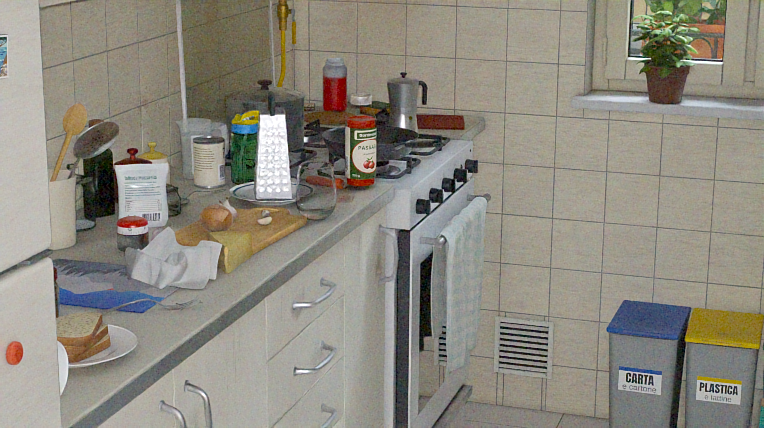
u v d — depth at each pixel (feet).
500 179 13.972
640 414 13.114
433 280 11.614
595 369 14.144
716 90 13.508
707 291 13.613
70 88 10.210
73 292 8.434
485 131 13.902
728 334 12.813
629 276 13.810
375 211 10.750
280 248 9.395
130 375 7.169
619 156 13.558
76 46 10.240
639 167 13.525
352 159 10.905
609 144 13.560
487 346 14.435
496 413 14.354
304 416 9.814
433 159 12.201
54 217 9.250
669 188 13.486
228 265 8.847
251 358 8.799
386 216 11.271
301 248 9.398
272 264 9.043
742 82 13.348
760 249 13.363
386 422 11.706
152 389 7.513
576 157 13.688
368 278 10.938
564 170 13.754
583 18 13.350
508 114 13.791
